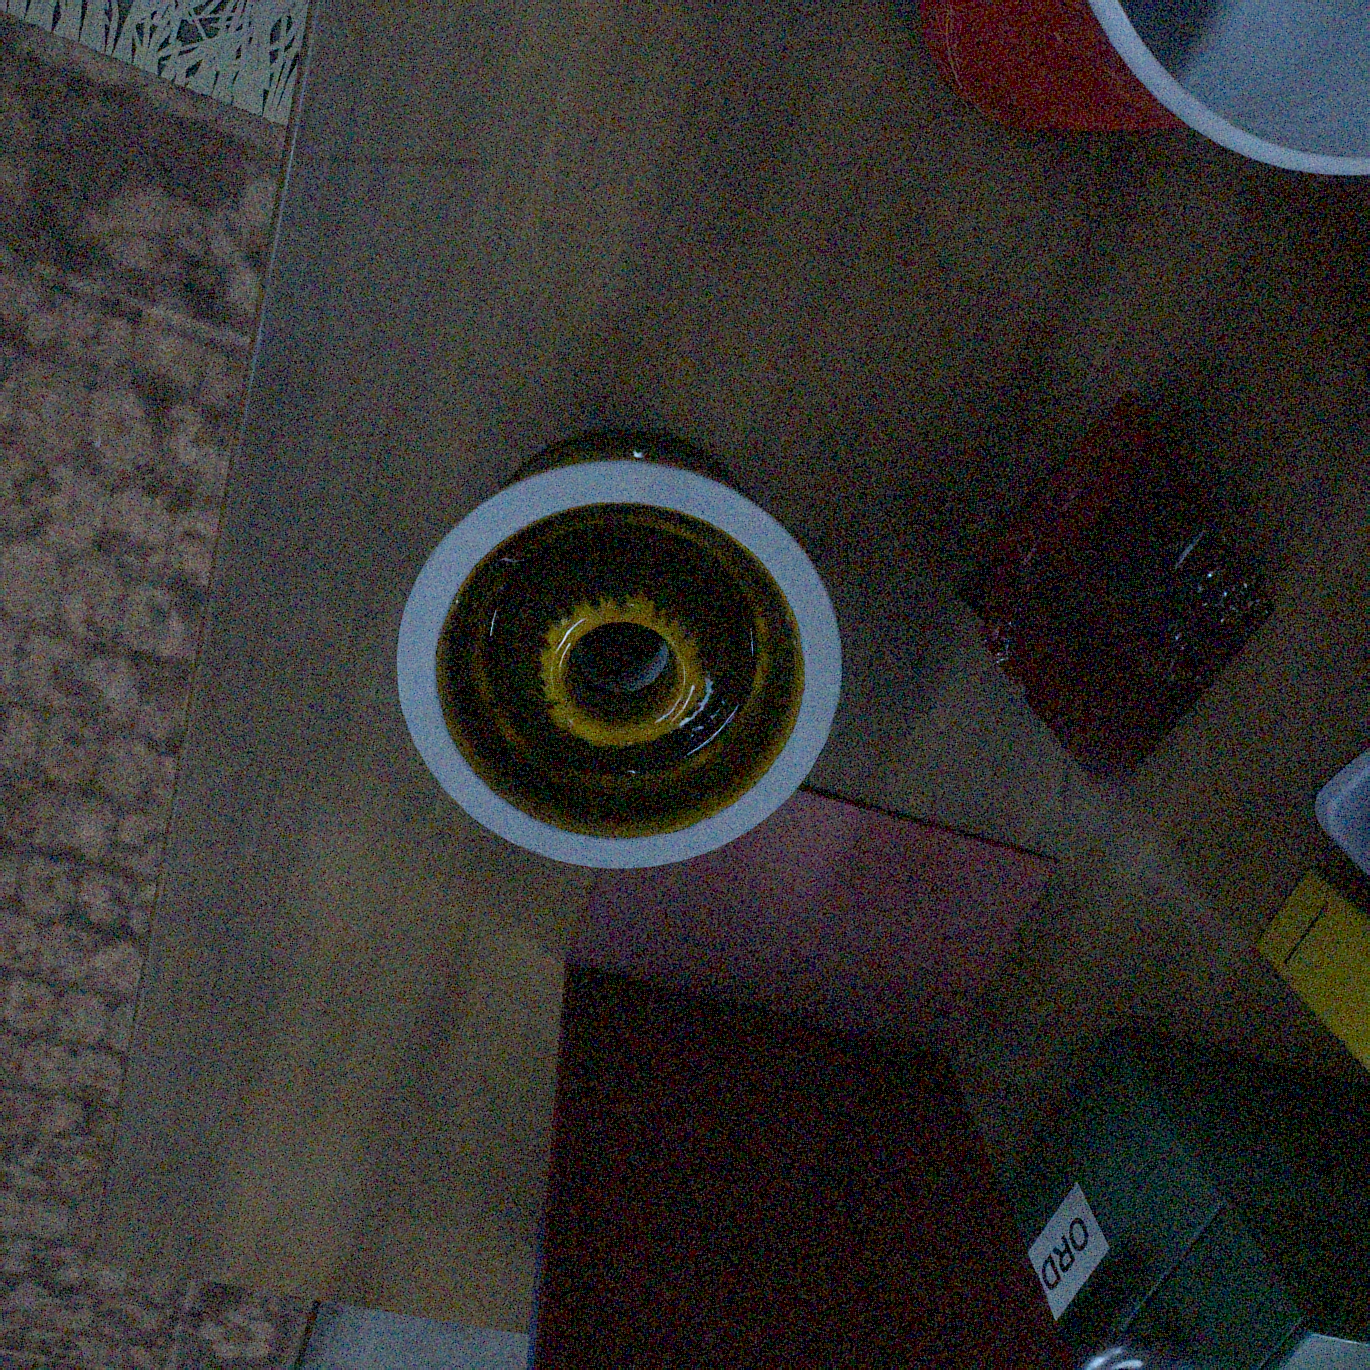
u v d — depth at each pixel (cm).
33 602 100.3
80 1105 126.9
